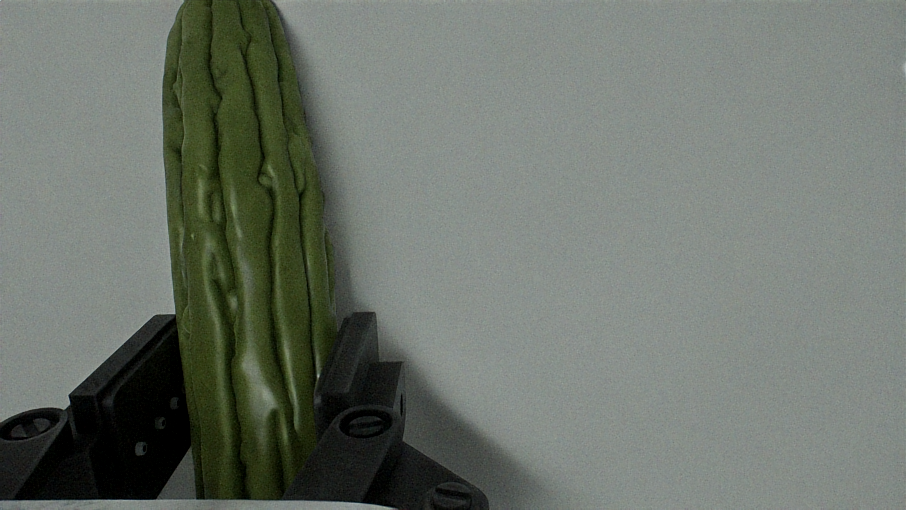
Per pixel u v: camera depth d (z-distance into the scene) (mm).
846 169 197
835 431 181
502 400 179
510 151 194
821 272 190
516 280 186
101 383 128
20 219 184
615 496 176
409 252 187
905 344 187
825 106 200
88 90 193
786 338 186
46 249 183
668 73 201
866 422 182
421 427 177
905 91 202
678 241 190
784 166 196
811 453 180
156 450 144
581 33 202
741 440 180
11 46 194
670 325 185
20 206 185
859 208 194
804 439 180
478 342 182
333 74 196
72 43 195
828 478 179
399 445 118
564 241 189
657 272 188
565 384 181
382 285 184
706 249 190
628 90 199
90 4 198
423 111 195
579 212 191
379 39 199
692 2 206
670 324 185
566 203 191
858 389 184
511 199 191
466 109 196
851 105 201
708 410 181
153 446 142
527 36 201
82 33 196
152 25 197
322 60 197
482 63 199
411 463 116
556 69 199
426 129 194
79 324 179
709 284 188
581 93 198
